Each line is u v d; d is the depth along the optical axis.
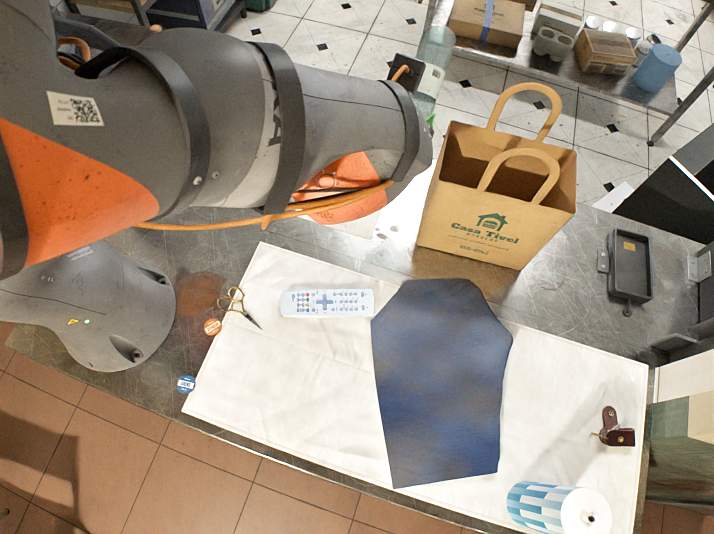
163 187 0.249
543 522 0.587
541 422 0.782
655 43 2.177
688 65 2.659
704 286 0.926
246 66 0.286
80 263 0.638
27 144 0.175
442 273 0.942
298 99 0.312
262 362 0.815
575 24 2.187
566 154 0.796
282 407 0.781
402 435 0.766
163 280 0.863
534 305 0.917
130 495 1.530
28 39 0.177
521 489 0.691
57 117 0.186
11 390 1.666
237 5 2.532
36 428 1.610
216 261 0.900
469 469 0.740
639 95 2.147
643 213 1.419
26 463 1.552
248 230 0.932
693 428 0.677
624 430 0.750
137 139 0.222
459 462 0.746
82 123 0.197
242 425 0.766
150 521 1.496
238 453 1.611
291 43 2.563
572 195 0.753
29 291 0.516
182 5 2.214
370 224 0.986
